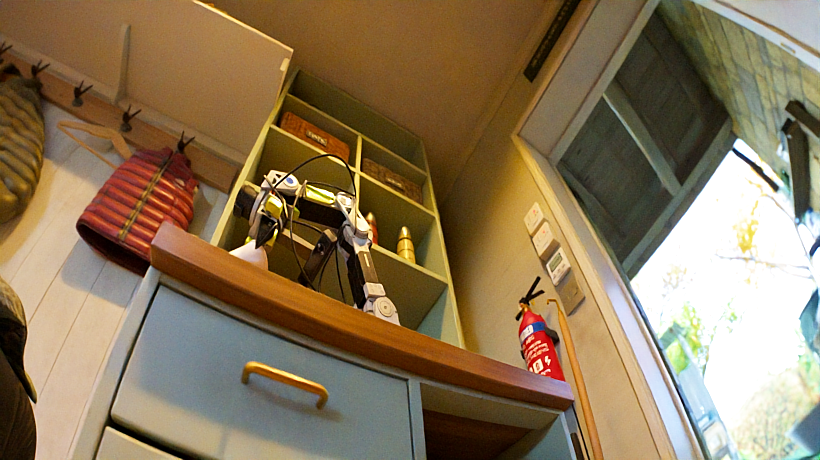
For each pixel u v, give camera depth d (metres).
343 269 1.110
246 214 0.676
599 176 2.678
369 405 0.415
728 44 1.305
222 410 0.306
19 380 0.233
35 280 0.588
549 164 1.625
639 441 0.687
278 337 0.406
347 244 0.790
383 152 1.545
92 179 0.868
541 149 1.629
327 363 0.419
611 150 2.485
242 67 1.185
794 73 0.853
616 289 1.028
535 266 1.259
